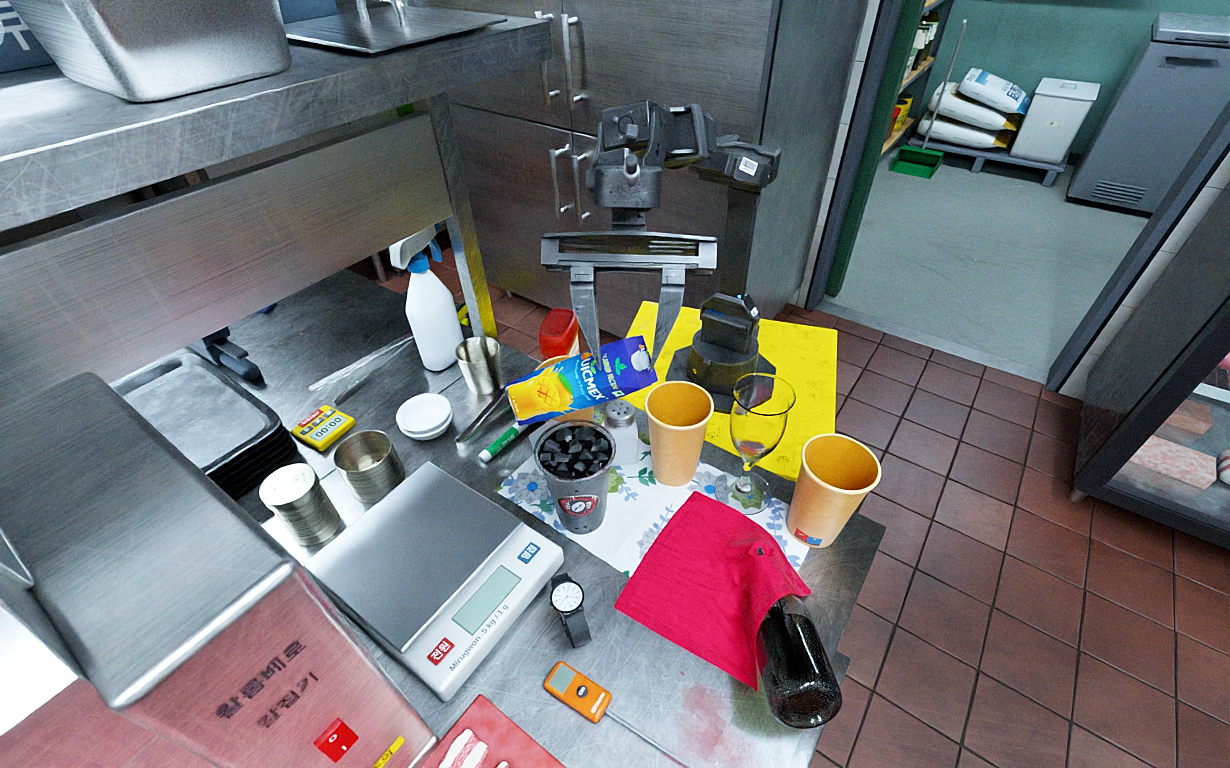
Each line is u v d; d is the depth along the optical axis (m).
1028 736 1.289
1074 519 1.717
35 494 0.345
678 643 0.623
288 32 0.512
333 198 0.654
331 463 0.829
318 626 0.340
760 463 0.915
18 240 2.140
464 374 0.909
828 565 0.692
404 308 1.130
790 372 1.082
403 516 0.695
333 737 0.385
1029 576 1.582
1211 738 1.279
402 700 0.452
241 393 0.845
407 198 0.735
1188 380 1.323
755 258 1.834
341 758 0.412
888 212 3.301
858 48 1.881
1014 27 3.556
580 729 0.563
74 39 0.355
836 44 1.687
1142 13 3.208
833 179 2.173
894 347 2.358
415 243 0.847
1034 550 1.641
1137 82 2.892
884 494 1.799
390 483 0.768
